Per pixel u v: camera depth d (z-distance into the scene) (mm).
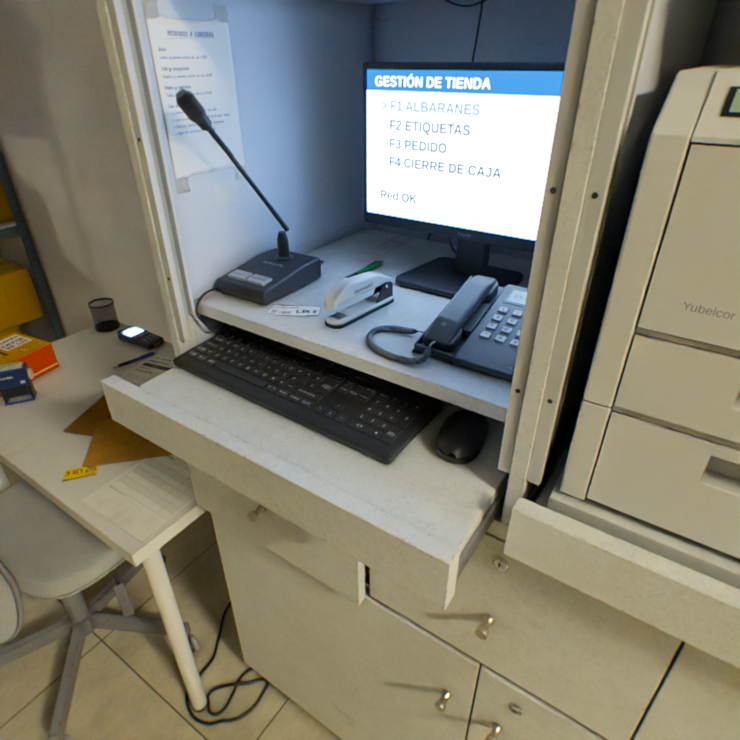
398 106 889
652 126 622
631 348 471
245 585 1206
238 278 908
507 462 610
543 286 493
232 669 1545
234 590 1258
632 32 374
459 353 714
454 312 747
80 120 1881
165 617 1214
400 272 1025
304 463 687
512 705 805
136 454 1255
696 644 512
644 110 549
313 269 966
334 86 1049
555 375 526
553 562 573
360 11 1048
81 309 2543
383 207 993
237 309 879
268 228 1011
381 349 737
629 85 389
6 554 1288
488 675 811
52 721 1326
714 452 469
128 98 713
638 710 659
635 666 630
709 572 514
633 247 434
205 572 1836
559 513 568
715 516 494
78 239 2263
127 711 1447
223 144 778
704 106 389
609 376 494
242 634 1358
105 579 1813
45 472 1205
